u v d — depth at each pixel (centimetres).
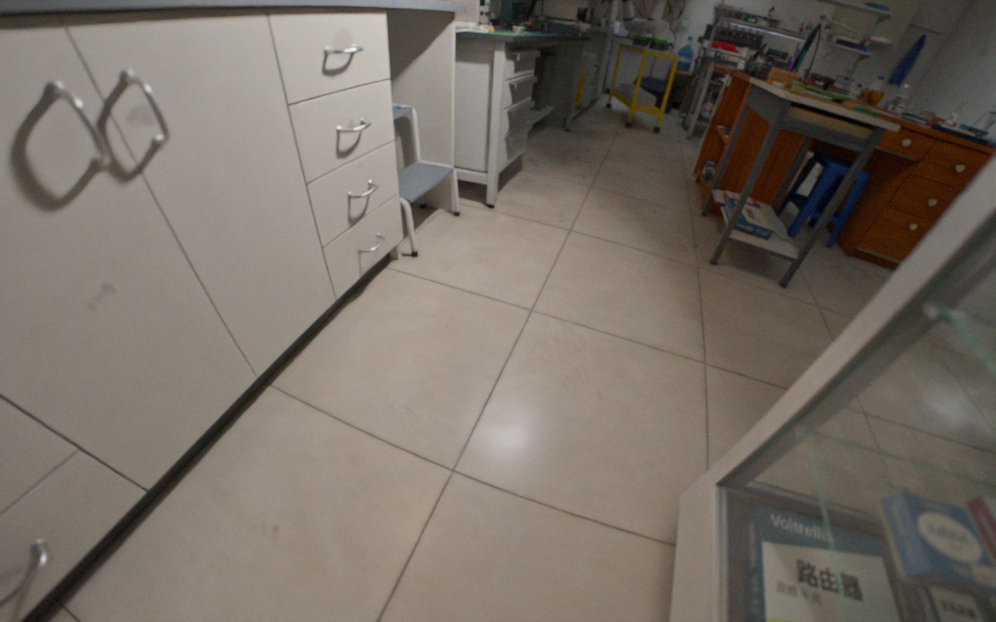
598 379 104.4
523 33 148.0
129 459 54.6
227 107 55.7
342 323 111.2
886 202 161.6
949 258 26.4
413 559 66.0
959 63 315.2
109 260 45.4
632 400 99.8
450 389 97.6
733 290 144.8
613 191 206.3
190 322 61.4
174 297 57.1
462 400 95.4
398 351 105.3
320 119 77.1
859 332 35.8
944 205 149.5
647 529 73.9
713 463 86.5
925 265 28.6
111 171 42.5
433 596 61.4
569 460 85.4
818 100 104.6
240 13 51.4
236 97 56.6
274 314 82.6
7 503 38.4
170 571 56.9
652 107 330.5
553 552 69.5
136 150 44.7
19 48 30.1
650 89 415.7
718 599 46.4
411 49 125.6
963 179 139.9
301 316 92.2
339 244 99.0
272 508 69.0
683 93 483.9
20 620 41.1
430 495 76.2
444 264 138.0
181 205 53.8
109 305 46.9
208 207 58.7
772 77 130.2
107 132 40.5
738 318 131.2
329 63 73.2
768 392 105.2
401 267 134.6
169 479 68.4
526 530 72.5
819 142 210.1
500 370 103.9
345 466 78.5
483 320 117.9
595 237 163.7
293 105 68.8
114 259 46.1
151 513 63.6
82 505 48.0
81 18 33.9
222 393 72.6
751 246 146.3
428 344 108.4
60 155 36.5
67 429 44.4
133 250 48.4
